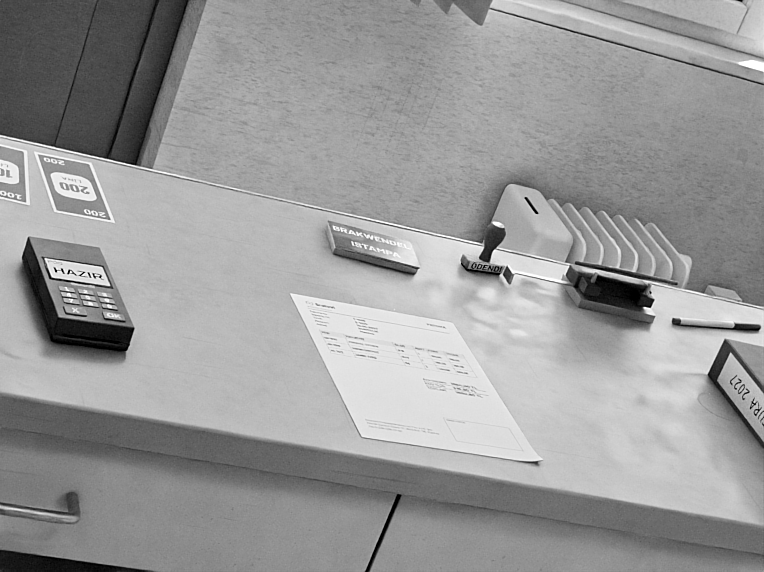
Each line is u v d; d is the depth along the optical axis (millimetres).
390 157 3687
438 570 1916
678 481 1989
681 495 1961
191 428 1733
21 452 1728
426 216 3772
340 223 2317
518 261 2414
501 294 2291
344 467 1796
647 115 3779
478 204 3787
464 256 2326
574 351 2210
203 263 2068
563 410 2049
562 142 3763
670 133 3813
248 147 3603
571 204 3786
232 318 1968
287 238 2215
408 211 3756
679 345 2345
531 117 3718
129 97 3639
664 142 3820
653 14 3778
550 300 2330
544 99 3705
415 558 1901
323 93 3584
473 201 3781
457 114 3675
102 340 1803
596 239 3648
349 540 1869
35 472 1742
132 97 3640
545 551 1937
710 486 2005
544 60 3663
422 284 2232
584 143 3776
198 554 1833
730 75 3787
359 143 3655
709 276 4012
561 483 1889
